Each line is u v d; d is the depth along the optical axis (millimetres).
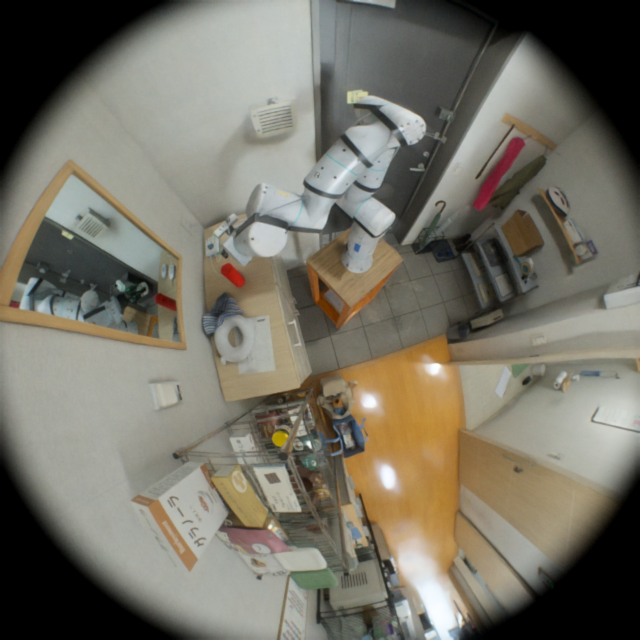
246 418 992
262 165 734
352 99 513
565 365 1215
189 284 783
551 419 776
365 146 327
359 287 1005
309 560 241
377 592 329
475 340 1347
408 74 335
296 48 195
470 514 1056
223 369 844
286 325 909
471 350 1419
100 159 173
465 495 1275
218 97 296
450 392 1706
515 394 1648
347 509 771
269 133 535
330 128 704
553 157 437
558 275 812
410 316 1852
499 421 1421
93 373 201
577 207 441
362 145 326
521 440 882
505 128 411
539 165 479
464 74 267
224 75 224
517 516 460
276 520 310
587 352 299
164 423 396
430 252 1983
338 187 425
